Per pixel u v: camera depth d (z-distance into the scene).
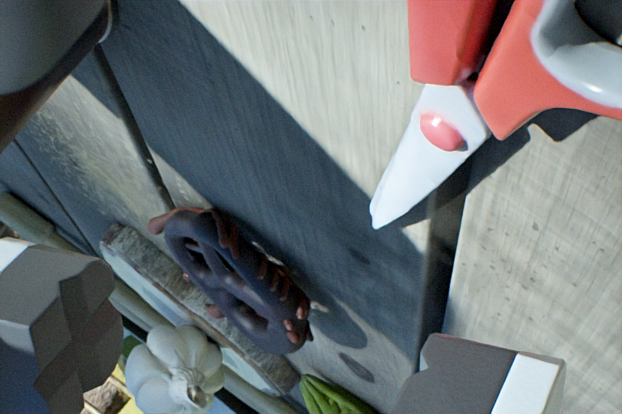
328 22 0.243
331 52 0.256
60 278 0.130
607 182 0.220
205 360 0.659
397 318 0.421
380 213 0.311
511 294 0.315
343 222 0.364
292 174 0.356
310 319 0.527
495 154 0.245
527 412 0.107
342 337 0.514
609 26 0.174
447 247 0.357
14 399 0.133
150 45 0.337
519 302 0.316
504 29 0.180
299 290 0.463
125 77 0.385
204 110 0.359
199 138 0.390
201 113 0.364
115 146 0.487
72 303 0.133
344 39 0.246
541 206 0.252
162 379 0.650
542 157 0.231
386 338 0.460
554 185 0.238
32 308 0.126
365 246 0.370
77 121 0.494
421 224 0.316
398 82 0.246
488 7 0.180
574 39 0.175
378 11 0.223
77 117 0.487
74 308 0.133
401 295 0.391
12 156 0.700
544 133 0.221
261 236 0.453
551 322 0.312
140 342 0.947
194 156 0.415
